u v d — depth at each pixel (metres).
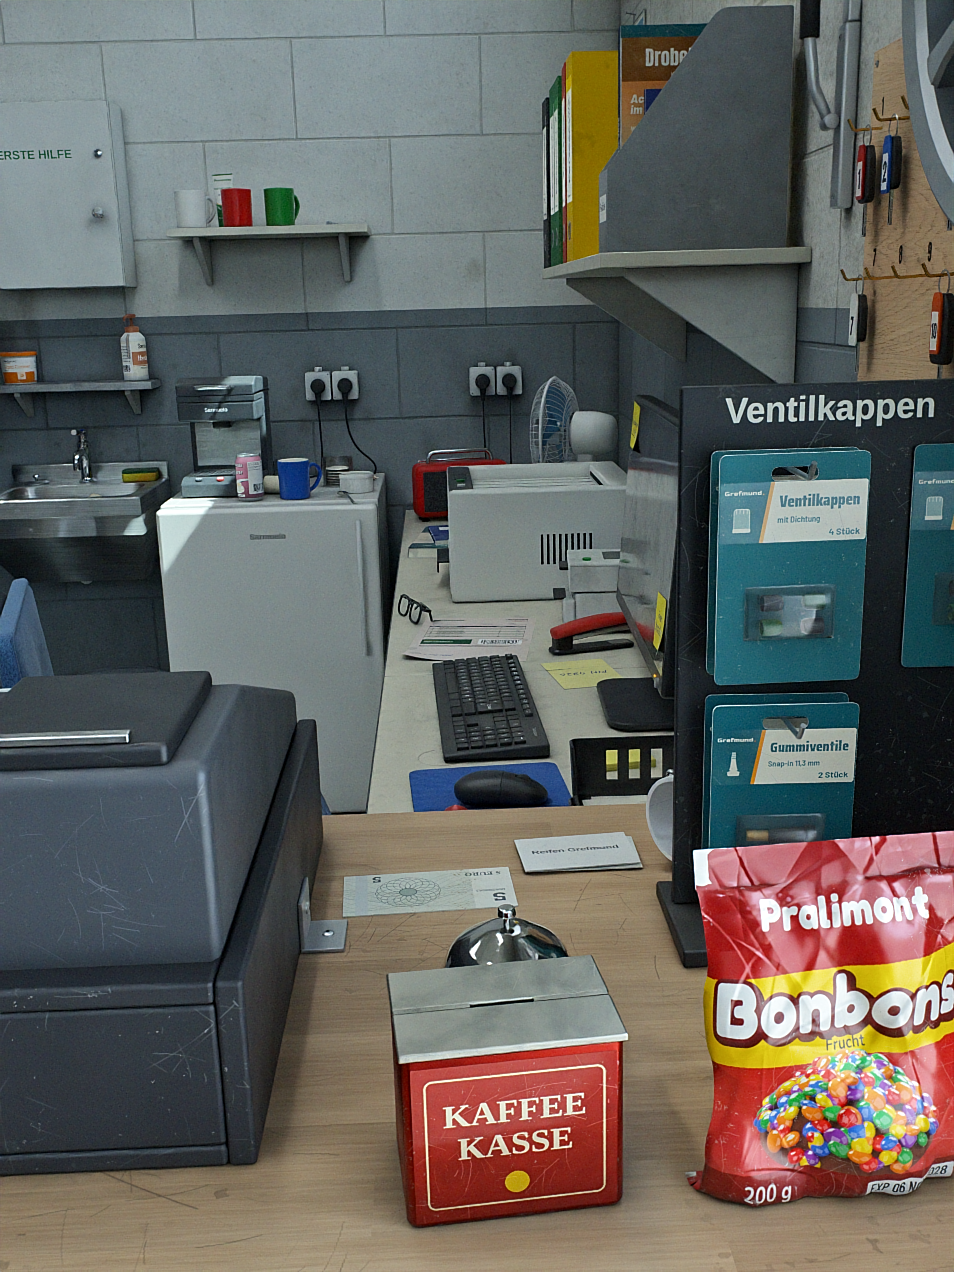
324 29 3.370
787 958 0.556
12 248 3.344
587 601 2.259
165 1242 0.571
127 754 0.588
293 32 3.369
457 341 3.588
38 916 0.603
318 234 3.386
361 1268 0.552
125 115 3.409
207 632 3.177
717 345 2.346
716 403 0.761
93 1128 0.610
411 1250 0.562
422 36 3.382
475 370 3.560
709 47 1.710
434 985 0.604
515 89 3.423
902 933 0.555
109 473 3.638
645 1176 0.604
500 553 2.508
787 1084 0.567
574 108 2.042
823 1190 0.584
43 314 3.534
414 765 1.657
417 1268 0.551
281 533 3.119
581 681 1.995
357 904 0.883
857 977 0.558
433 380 3.614
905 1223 0.570
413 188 3.479
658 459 1.711
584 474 2.844
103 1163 0.616
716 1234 0.566
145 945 0.608
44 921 0.604
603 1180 0.579
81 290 3.521
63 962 0.609
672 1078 0.679
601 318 3.585
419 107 3.427
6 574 3.719
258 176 3.459
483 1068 0.556
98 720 0.622
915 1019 0.561
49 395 3.591
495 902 0.880
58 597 3.742
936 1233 0.563
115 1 3.337
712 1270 0.545
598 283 2.596
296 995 0.771
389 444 3.657
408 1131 0.561
